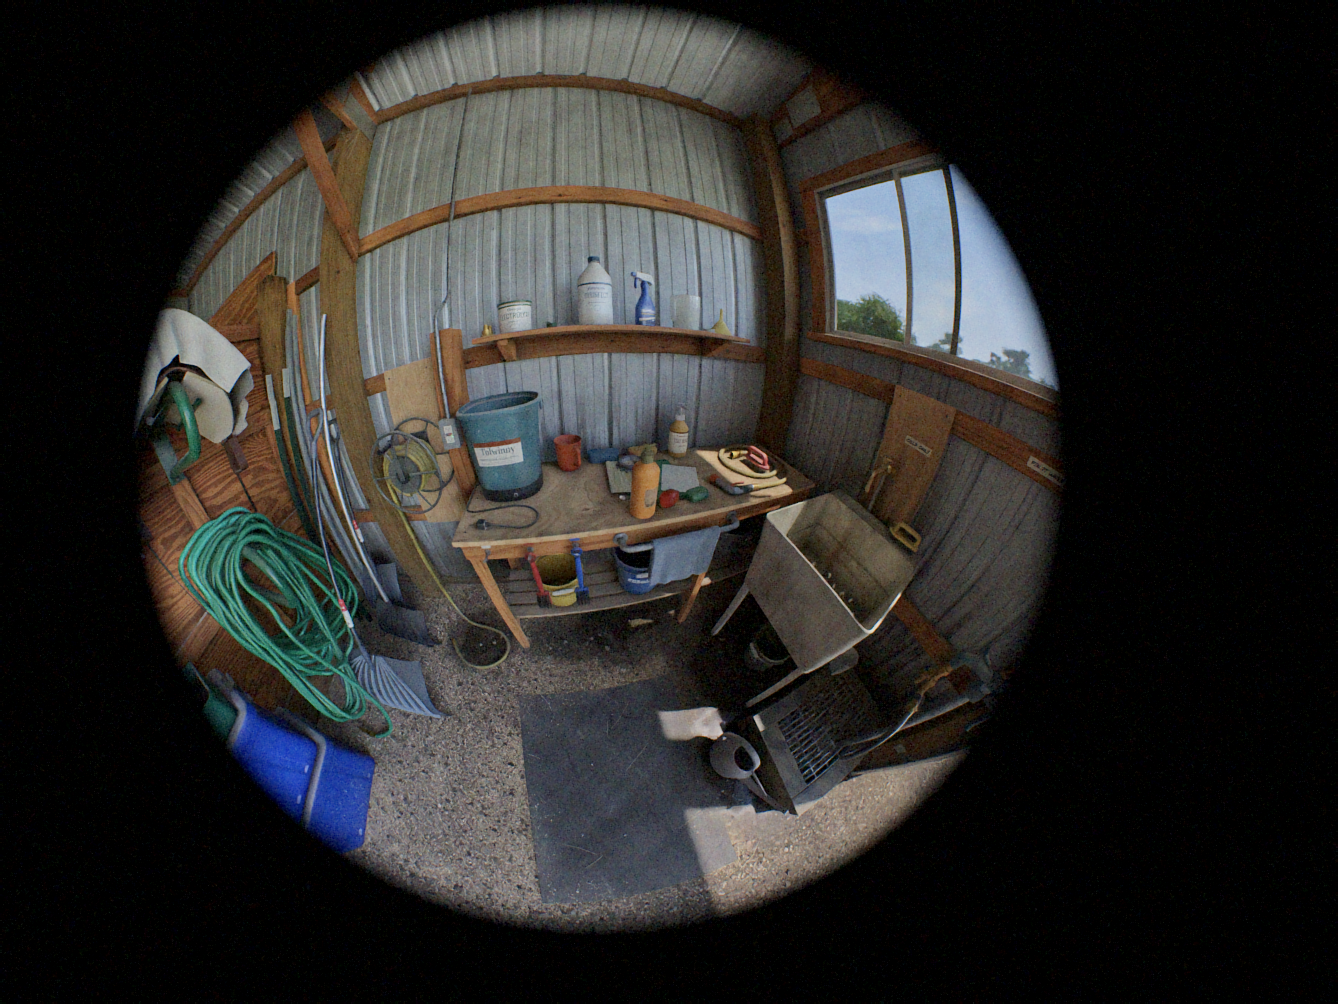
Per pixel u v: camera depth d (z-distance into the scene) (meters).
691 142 0.468
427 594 1.299
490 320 0.880
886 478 0.558
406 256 0.626
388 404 0.923
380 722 0.468
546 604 0.836
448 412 0.832
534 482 0.901
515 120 0.323
